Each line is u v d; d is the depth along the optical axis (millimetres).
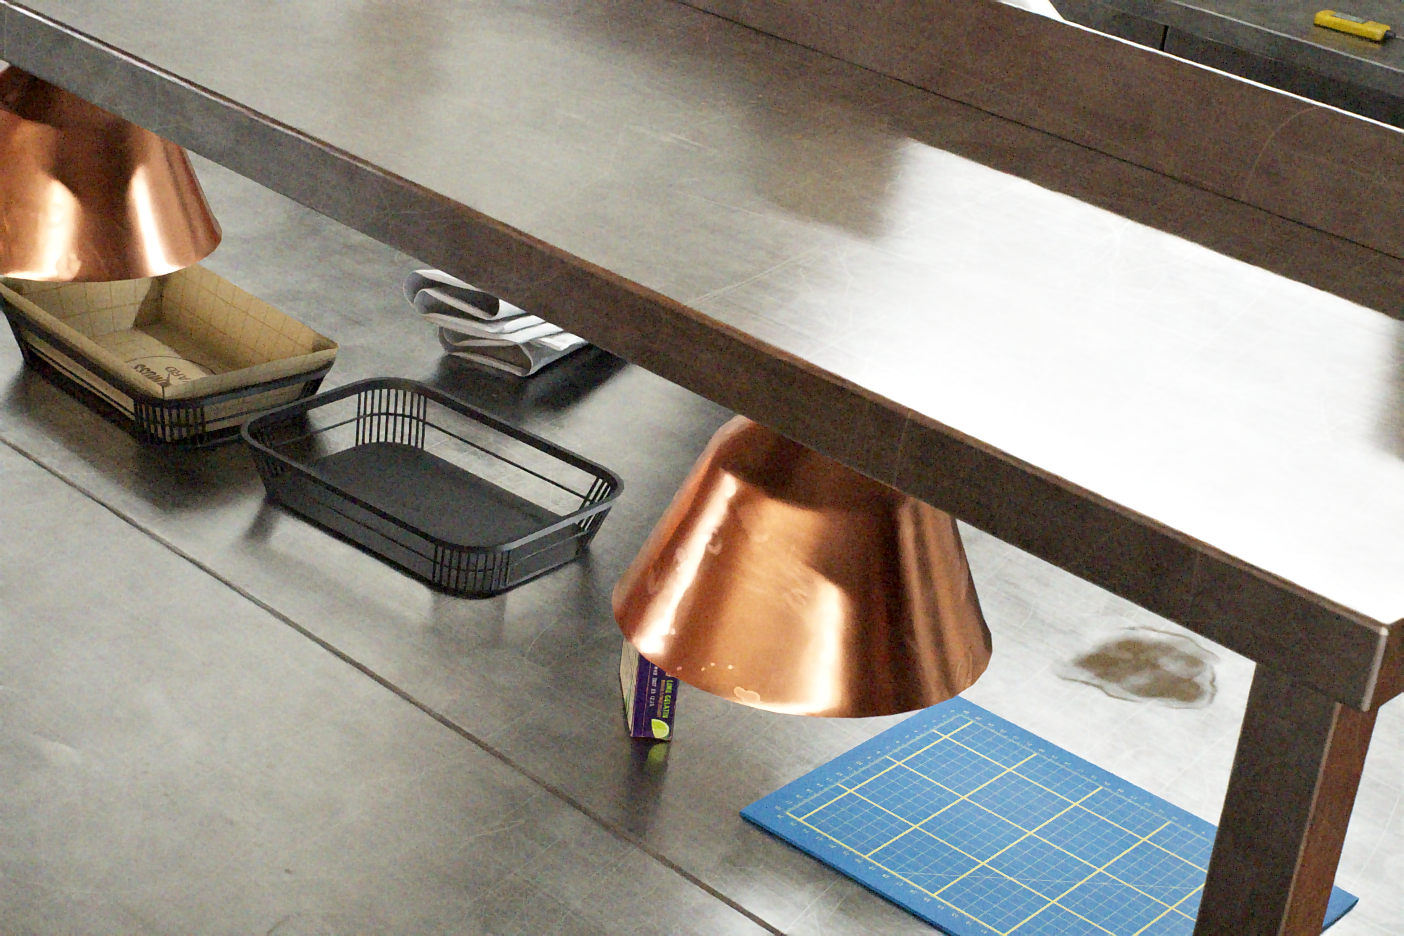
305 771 1497
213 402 1850
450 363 2073
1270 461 811
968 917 1432
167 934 1340
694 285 896
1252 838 769
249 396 1893
